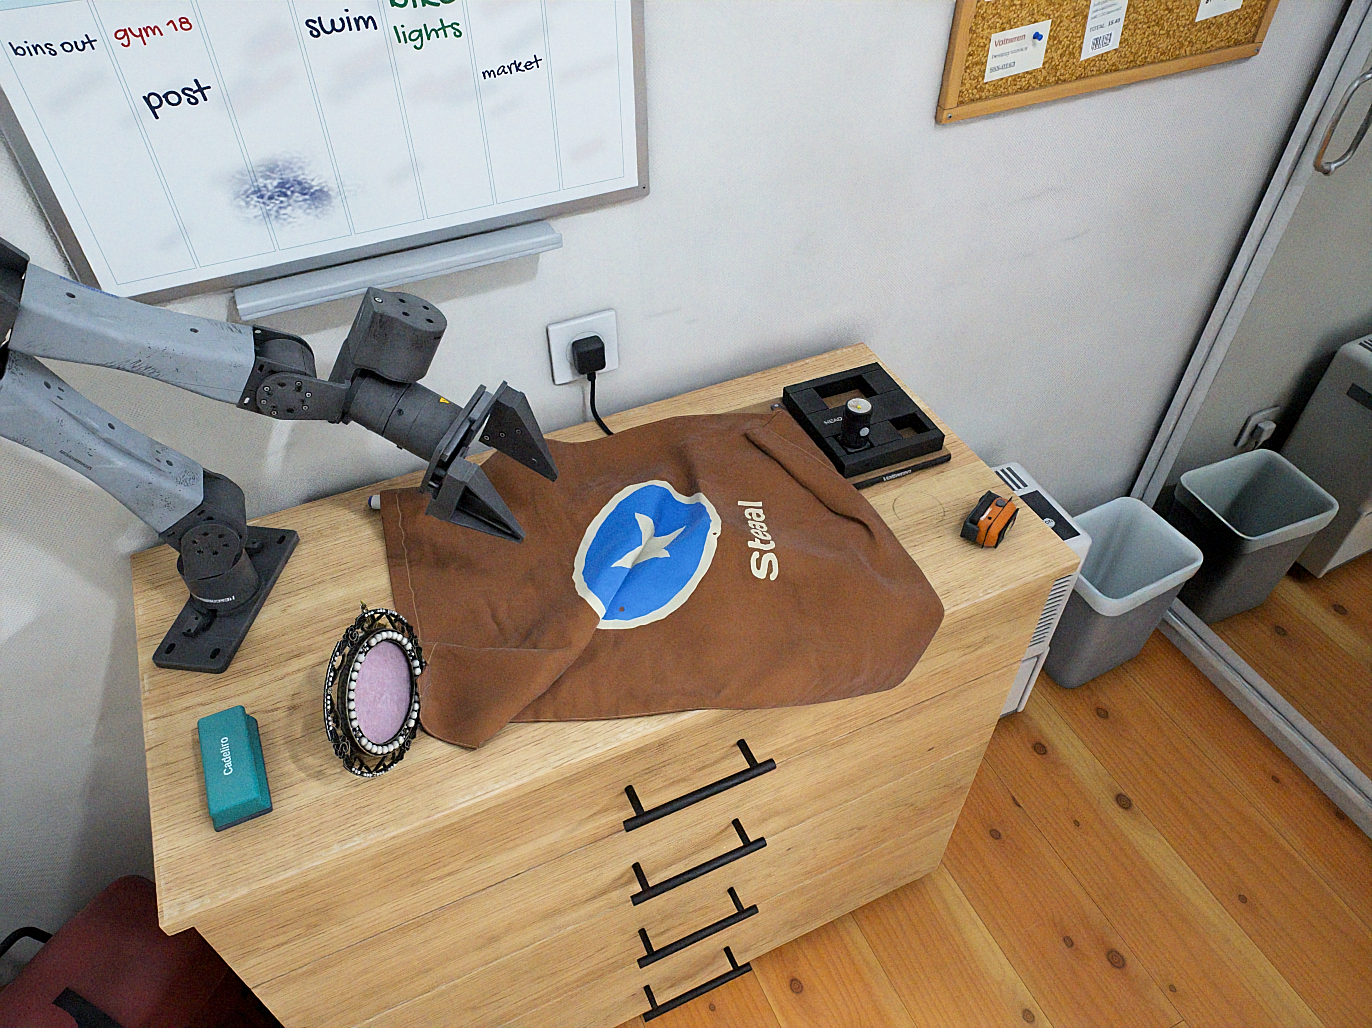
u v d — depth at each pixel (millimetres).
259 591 1014
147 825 1408
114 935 1164
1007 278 1427
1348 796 1726
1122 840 1733
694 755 1007
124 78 789
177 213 873
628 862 1105
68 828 1343
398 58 867
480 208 993
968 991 1554
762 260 1210
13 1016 1103
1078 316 1560
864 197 1213
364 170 919
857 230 1244
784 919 1460
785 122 1094
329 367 1052
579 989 1294
